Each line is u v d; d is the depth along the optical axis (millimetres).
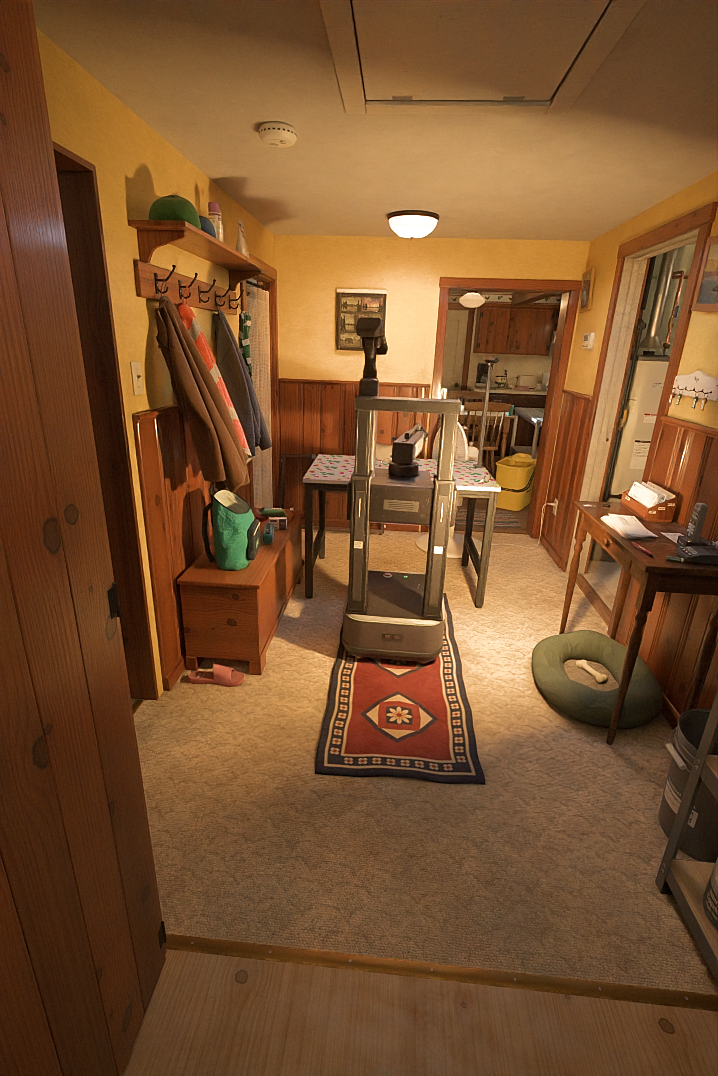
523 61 1361
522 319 7068
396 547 3978
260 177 2406
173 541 2243
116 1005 953
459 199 2651
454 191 2519
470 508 3524
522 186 2406
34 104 615
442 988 1250
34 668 674
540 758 1966
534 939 1361
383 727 2089
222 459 2085
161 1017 1179
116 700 888
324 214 3054
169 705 2182
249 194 2691
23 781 666
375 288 3740
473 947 1338
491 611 3056
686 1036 1177
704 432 2059
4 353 592
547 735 2085
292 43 1319
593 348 3360
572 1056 1137
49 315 663
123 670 906
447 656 2575
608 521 2168
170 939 1329
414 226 2945
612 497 3546
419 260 3656
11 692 635
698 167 2088
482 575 3022
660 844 1637
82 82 1476
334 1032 1163
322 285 3762
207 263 2483
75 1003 817
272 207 2936
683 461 2207
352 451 4144
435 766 1898
